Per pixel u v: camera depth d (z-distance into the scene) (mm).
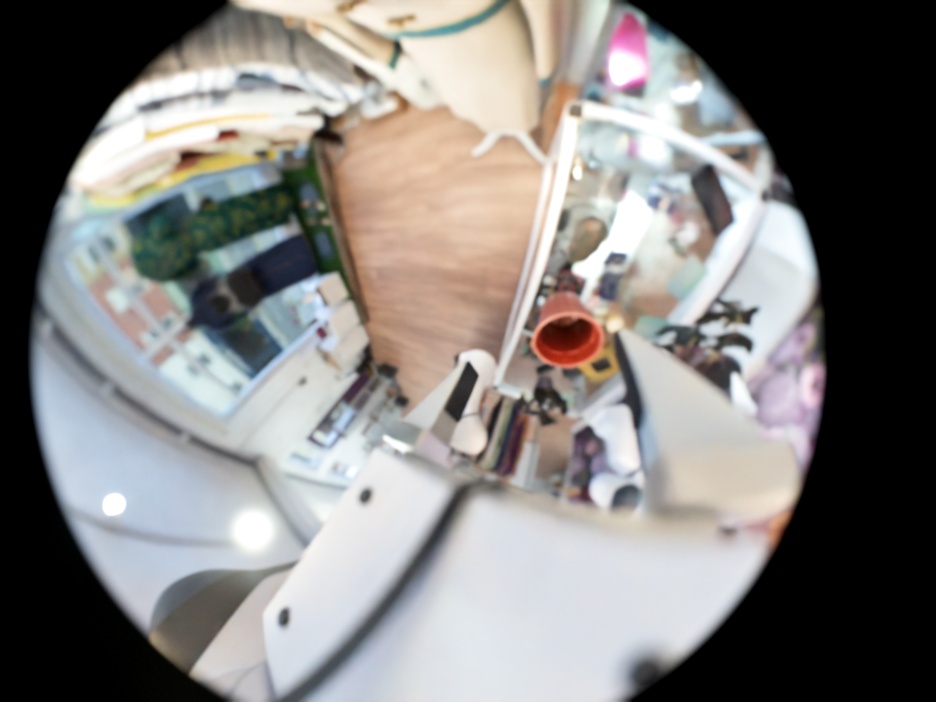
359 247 1730
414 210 1209
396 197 1183
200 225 612
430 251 1416
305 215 1540
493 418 1815
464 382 88
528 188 780
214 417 1282
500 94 201
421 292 1789
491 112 280
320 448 2958
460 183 934
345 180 1213
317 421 2772
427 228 1277
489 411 2767
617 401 1256
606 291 487
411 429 74
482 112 287
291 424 2316
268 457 1975
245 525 842
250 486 1352
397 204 1225
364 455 4425
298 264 1418
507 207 918
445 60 128
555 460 2897
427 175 974
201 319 859
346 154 1025
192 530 419
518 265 1149
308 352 2282
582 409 659
